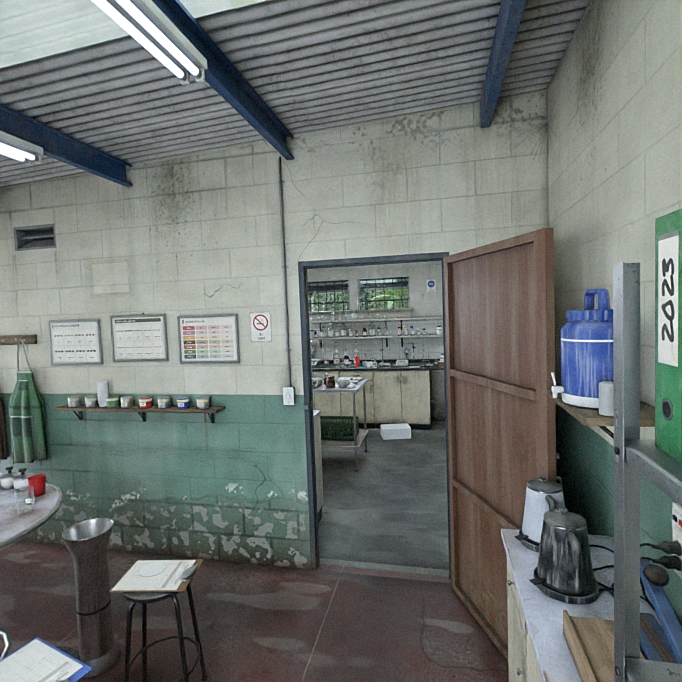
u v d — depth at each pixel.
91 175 3.141
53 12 1.597
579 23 1.889
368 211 2.718
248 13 1.674
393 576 2.844
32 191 3.262
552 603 1.284
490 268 2.144
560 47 2.058
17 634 2.445
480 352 2.274
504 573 2.156
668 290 0.562
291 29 1.790
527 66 2.219
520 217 2.527
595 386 1.301
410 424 6.295
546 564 1.334
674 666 0.646
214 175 2.931
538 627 1.191
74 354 3.257
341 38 1.880
